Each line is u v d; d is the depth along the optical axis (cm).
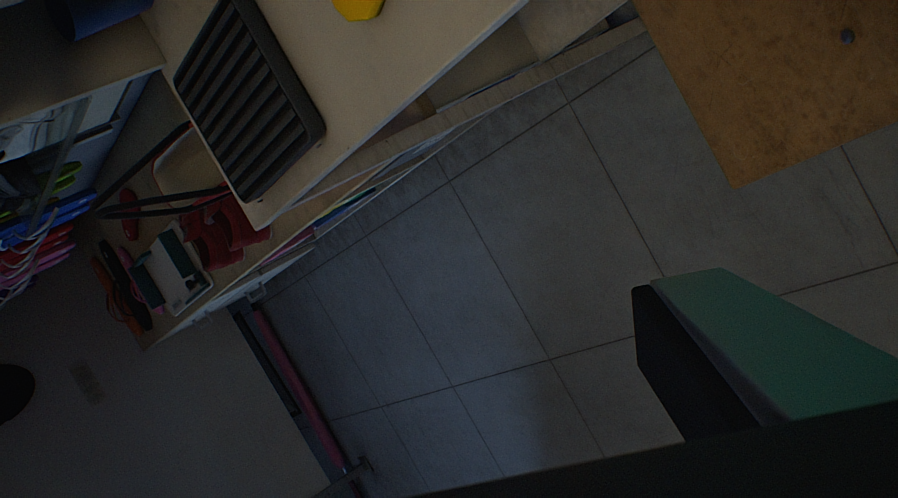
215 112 105.8
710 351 7.9
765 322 8.0
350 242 262.3
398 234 242.2
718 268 9.4
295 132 95.0
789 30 45.9
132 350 296.9
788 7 45.4
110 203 250.1
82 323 291.5
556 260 201.3
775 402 6.7
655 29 51.6
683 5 49.6
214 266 197.2
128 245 255.4
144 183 225.3
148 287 248.8
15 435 277.3
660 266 179.7
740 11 47.3
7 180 160.8
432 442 282.7
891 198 138.9
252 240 184.4
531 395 232.3
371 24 81.6
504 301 222.1
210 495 300.0
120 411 292.0
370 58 84.0
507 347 230.1
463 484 280.8
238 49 95.6
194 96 107.8
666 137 164.1
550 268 204.0
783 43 46.4
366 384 297.1
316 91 92.9
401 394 282.8
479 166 205.4
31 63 106.7
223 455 304.1
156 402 297.5
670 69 52.1
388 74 83.1
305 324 309.4
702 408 7.7
